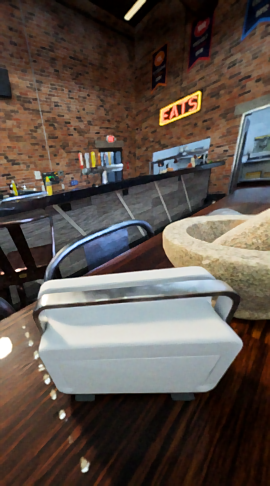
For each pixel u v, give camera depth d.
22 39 3.474
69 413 0.153
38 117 4.003
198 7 3.498
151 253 0.425
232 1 3.465
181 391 0.148
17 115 3.729
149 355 0.117
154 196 2.521
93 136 5.065
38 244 1.526
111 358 0.121
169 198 2.816
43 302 0.118
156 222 2.733
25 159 4.039
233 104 3.920
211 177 4.712
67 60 4.110
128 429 0.138
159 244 0.468
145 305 0.135
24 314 0.288
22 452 0.135
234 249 0.177
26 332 0.250
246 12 3.357
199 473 0.113
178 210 3.127
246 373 0.160
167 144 5.372
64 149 4.591
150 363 0.123
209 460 0.117
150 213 2.562
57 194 1.271
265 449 0.117
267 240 0.183
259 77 3.496
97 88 4.781
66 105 4.348
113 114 5.333
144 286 0.114
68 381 0.146
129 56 5.201
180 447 0.124
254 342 0.185
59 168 4.628
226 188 4.521
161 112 5.153
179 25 4.238
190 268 0.134
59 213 1.587
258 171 5.741
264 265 0.147
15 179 4.005
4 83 3.223
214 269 0.176
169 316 0.124
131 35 5.072
